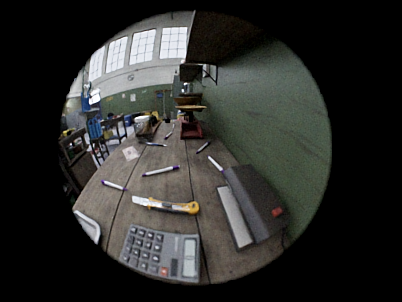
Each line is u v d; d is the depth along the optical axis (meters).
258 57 0.177
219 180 0.306
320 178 0.069
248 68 0.243
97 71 2.621
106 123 1.929
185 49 3.265
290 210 0.124
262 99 0.226
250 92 0.273
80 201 0.138
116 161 0.362
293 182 0.136
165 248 0.114
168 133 0.669
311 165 0.095
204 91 0.838
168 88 4.071
